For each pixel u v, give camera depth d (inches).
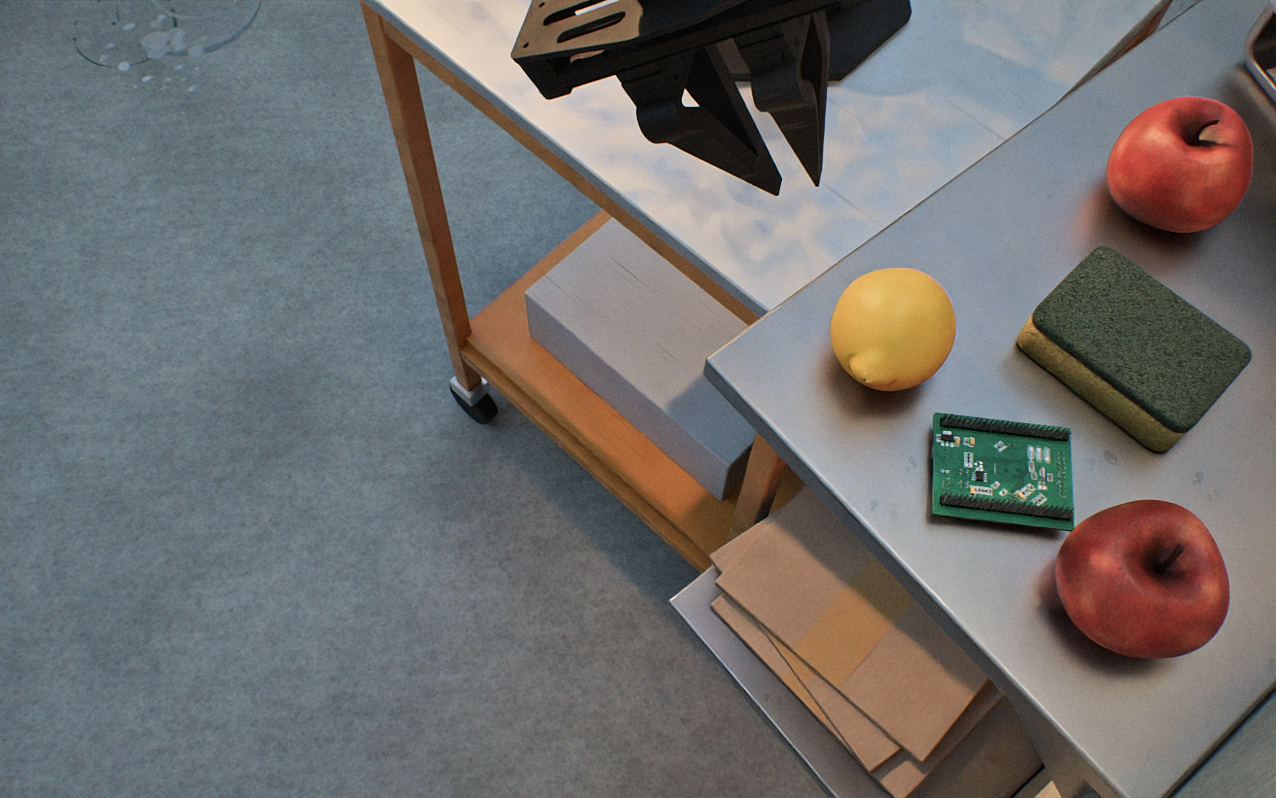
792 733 37.88
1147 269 25.41
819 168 19.60
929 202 26.12
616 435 52.96
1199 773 20.72
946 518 22.77
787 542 39.67
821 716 37.78
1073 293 23.63
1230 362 22.97
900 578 22.72
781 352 24.36
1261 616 21.99
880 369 22.25
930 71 34.74
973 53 35.08
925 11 35.80
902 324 22.01
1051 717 21.10
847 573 39.21
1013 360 24.36
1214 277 25.35
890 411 23.79
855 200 32.62
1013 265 25.41
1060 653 21.62
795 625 38.39
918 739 36.82
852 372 22.70
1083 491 23.07
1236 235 25.85
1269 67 27.58
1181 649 20.18
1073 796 28.09
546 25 18.71
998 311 24.88
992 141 33.61
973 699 38.11
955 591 22.12
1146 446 23.44
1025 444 23.04
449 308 52.13
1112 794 20.72
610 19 17.71
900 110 34.07
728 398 24.49
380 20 36.51
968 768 37.48
